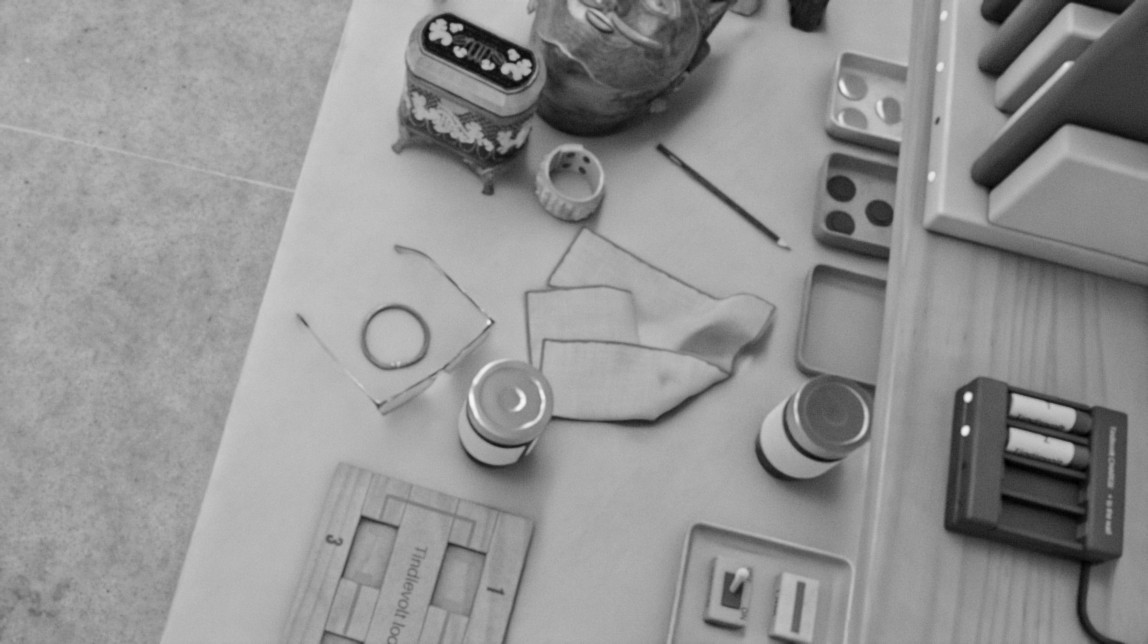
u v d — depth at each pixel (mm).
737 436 1026
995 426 609
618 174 1106
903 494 626
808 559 986
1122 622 605
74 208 2107
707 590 976
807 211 1095
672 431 1028
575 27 1013
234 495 1010
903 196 690
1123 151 578
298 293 1068
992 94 678
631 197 1098
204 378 2007
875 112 1124
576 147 1073
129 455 1966
